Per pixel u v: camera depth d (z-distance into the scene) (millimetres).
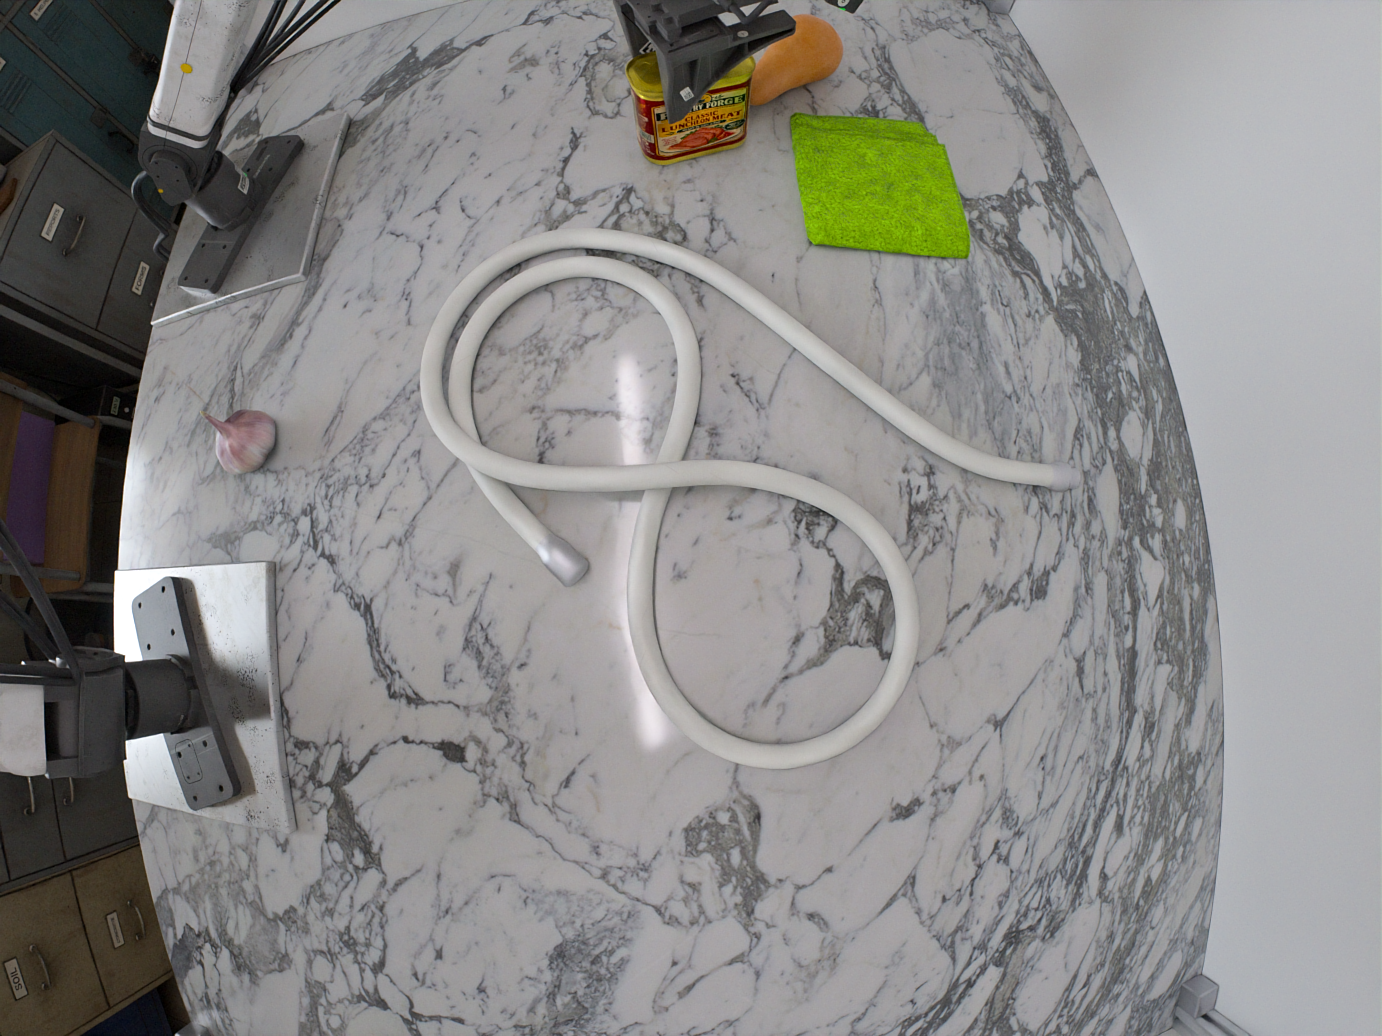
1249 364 306
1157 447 382
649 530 354
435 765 342
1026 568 365
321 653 354
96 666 230
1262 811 282
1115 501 374
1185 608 359
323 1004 300
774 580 365
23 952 459
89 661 226
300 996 300
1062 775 339
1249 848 287
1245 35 214
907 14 470
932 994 309
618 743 346
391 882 324
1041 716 347
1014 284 405
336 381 390
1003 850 330
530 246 392
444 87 448
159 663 306
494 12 471
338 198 424
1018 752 343
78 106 769
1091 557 366
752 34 290
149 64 952
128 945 745
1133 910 315
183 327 404
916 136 418
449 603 361
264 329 400
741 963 317
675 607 362
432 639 357
